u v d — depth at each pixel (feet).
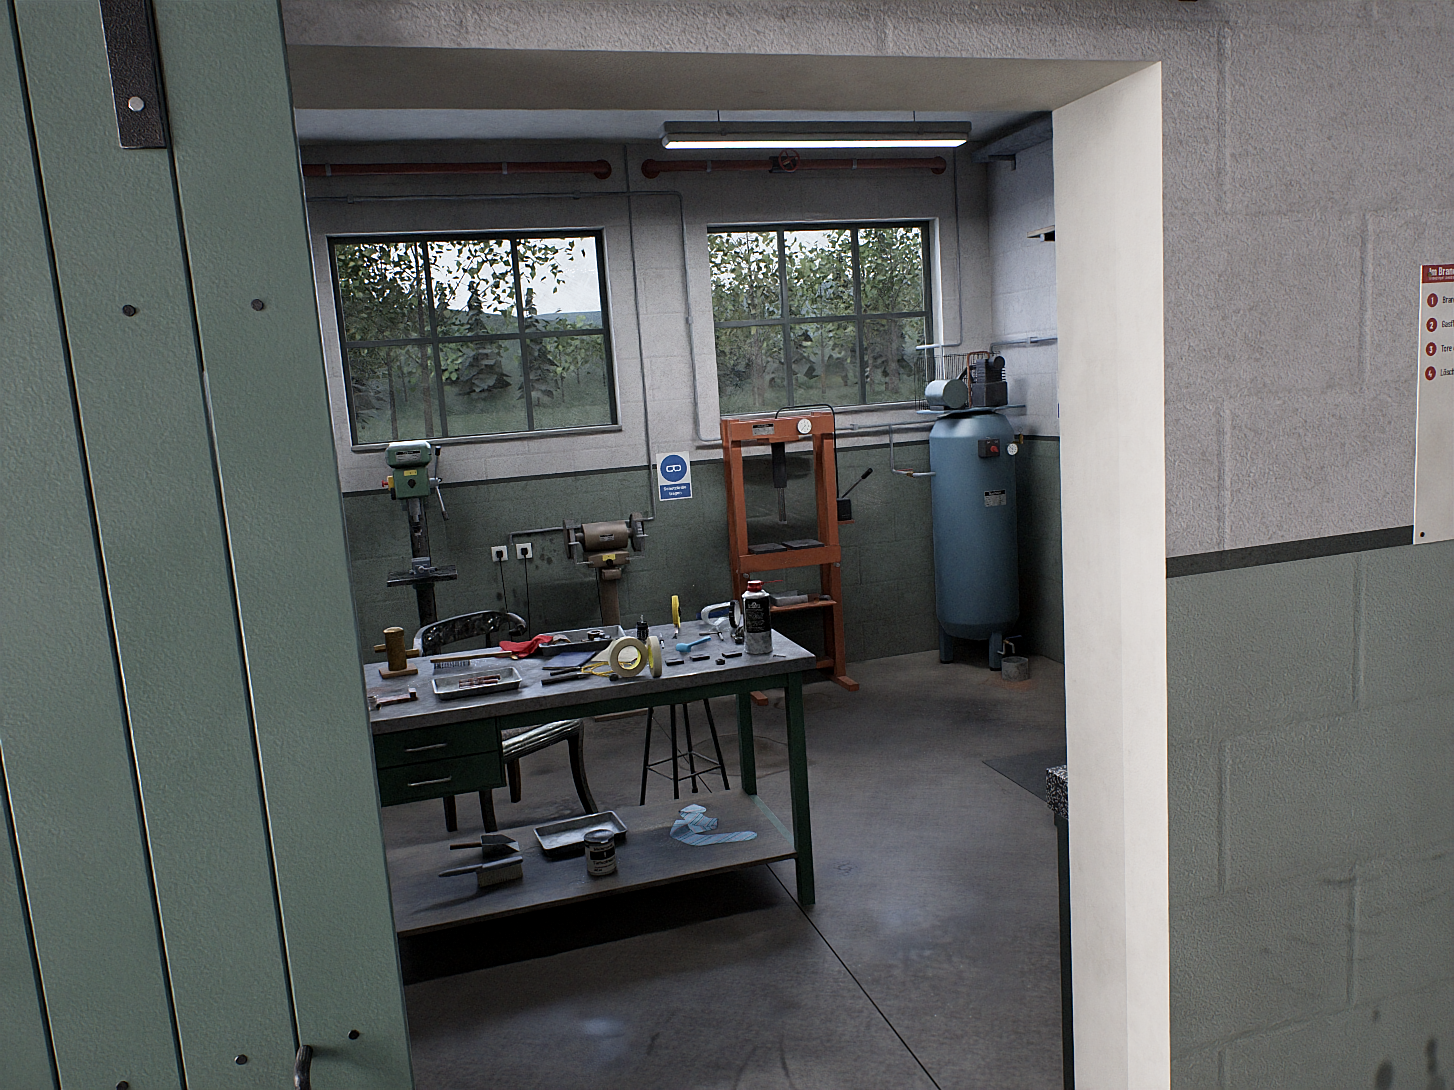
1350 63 4.856
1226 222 4.770
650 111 17.373
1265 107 4.754
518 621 15.480
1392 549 5.280
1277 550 5.076
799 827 11.887
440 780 10.560
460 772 10.727
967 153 21.459
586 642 12.367
